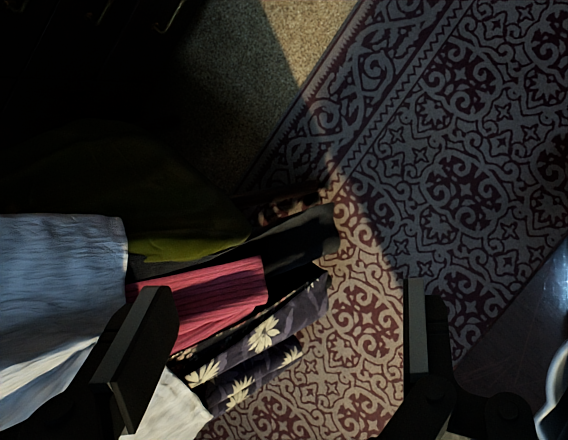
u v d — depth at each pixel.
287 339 1.043
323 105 1.214
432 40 1.133
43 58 0.964
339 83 1.202
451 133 1.121
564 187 1.050
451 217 1.122
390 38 1.162
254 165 1.272
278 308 0.916
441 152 1.128
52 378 0.543
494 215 1.094
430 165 1.136
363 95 1.184
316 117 1.220
